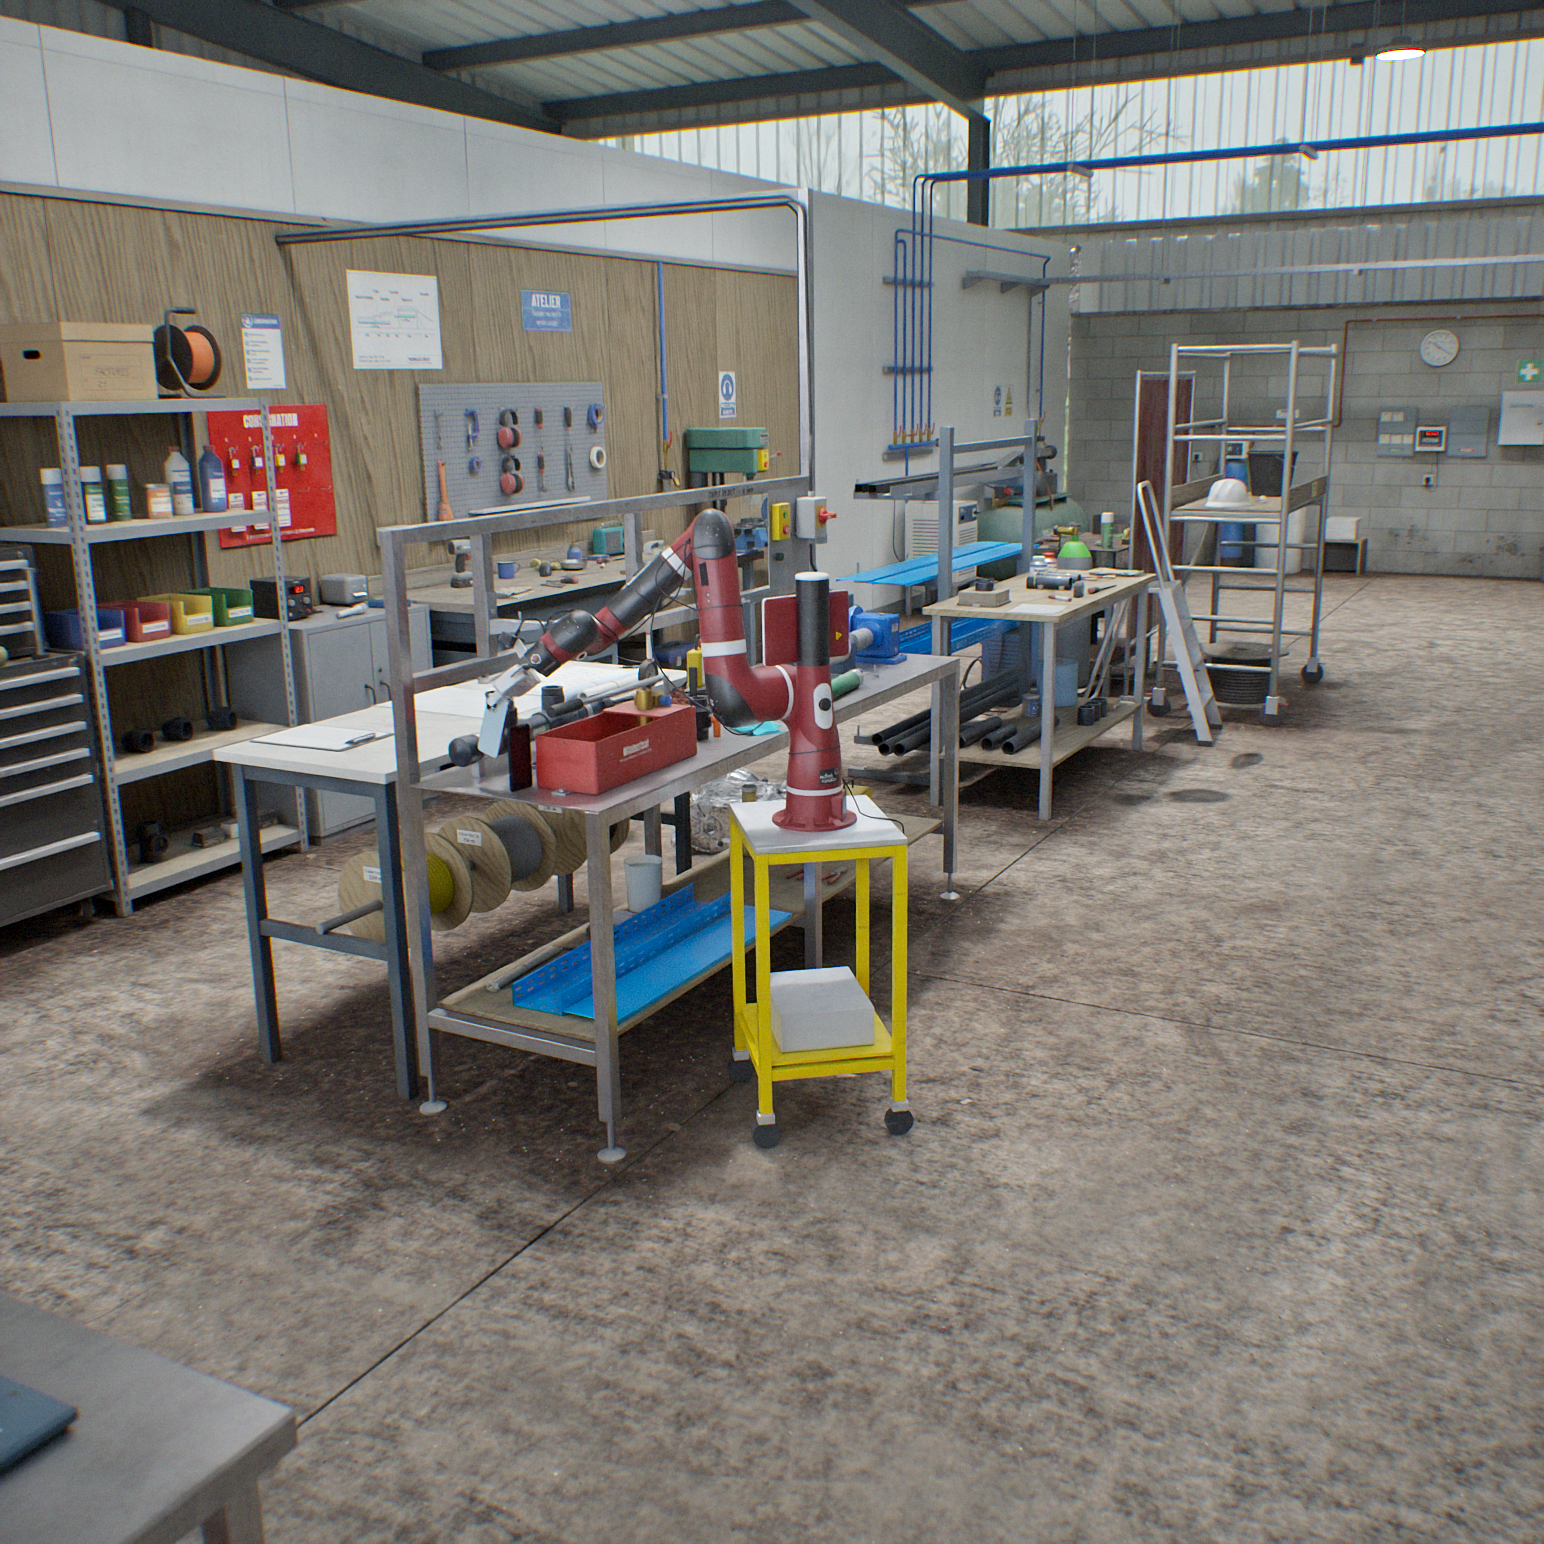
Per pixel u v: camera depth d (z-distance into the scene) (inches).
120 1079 166.53
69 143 218.94
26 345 205.73
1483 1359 115.59
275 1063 169.84
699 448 367.41
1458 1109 154.74
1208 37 564.35
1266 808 262.96
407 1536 99.58
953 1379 114.30
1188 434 375.55
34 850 202.70
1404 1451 105.88
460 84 646.02
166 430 237.44
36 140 214.46
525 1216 137.71
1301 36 551.22
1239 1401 111.32
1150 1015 178.82
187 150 236.51
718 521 142.93
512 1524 100.48
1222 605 494.61
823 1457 106.25
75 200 220.45
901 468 480.13
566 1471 105.30
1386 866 231.09
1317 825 252.59
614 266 335.39
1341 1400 111.24
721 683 143.61
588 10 575.15
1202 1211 136.67
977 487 537.82
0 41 208.40
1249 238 578.65
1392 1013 178.15
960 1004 182.76
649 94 678.05
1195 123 580.60
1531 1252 129.48
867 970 162.88
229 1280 128.57
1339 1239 131.90
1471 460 548.37
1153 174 590.11
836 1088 161.60
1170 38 570.73
